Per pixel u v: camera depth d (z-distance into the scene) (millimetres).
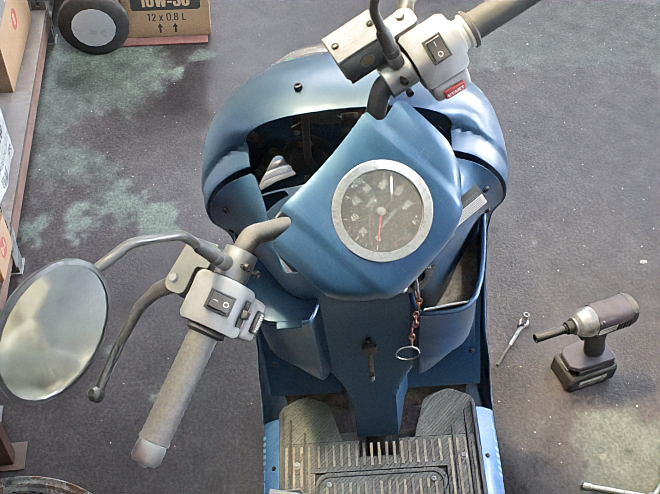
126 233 2063
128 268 1989
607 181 2229
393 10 2741
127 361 1816
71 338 716
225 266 855
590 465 1680
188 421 1723
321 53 1065
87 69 2493
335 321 1237
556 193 2194
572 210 2154
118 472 1645
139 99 2406
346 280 854
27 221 2081
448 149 867
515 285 1984
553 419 1747
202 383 1784
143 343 1848
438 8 2756
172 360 1821
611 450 1703
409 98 963
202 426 1716
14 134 2118
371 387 1371
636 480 1661
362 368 1334
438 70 876
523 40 2648
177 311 1909
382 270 855
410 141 856
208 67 2514
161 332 1869
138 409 1739
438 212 861
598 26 2710
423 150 858
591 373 1770
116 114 2360
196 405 1748
